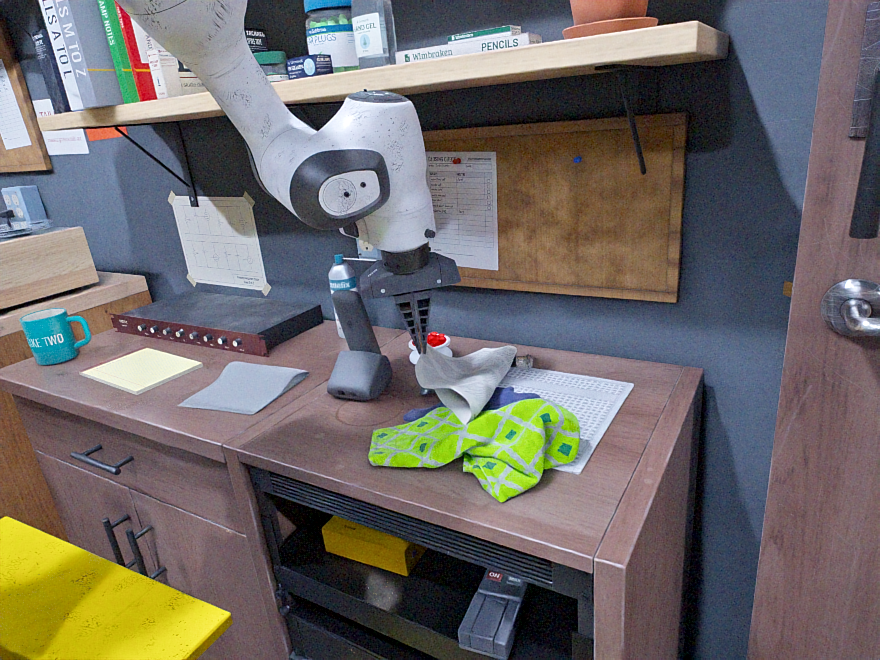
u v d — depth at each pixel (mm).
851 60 574
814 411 703
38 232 1433
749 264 833
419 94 999
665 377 878
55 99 1163
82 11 973
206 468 897
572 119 886
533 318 1040
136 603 495
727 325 877
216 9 502
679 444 748
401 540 815
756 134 773
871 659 772
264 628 986
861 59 566
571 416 680
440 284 782
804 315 673
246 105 654
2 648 462
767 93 752
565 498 632
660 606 760
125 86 1023
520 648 690
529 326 1049
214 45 545
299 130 683
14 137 1666
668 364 919
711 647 1094
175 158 1371
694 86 790
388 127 640
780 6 715
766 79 747
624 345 971
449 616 742
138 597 501
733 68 761
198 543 999
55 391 1032
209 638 459
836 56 579
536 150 918
